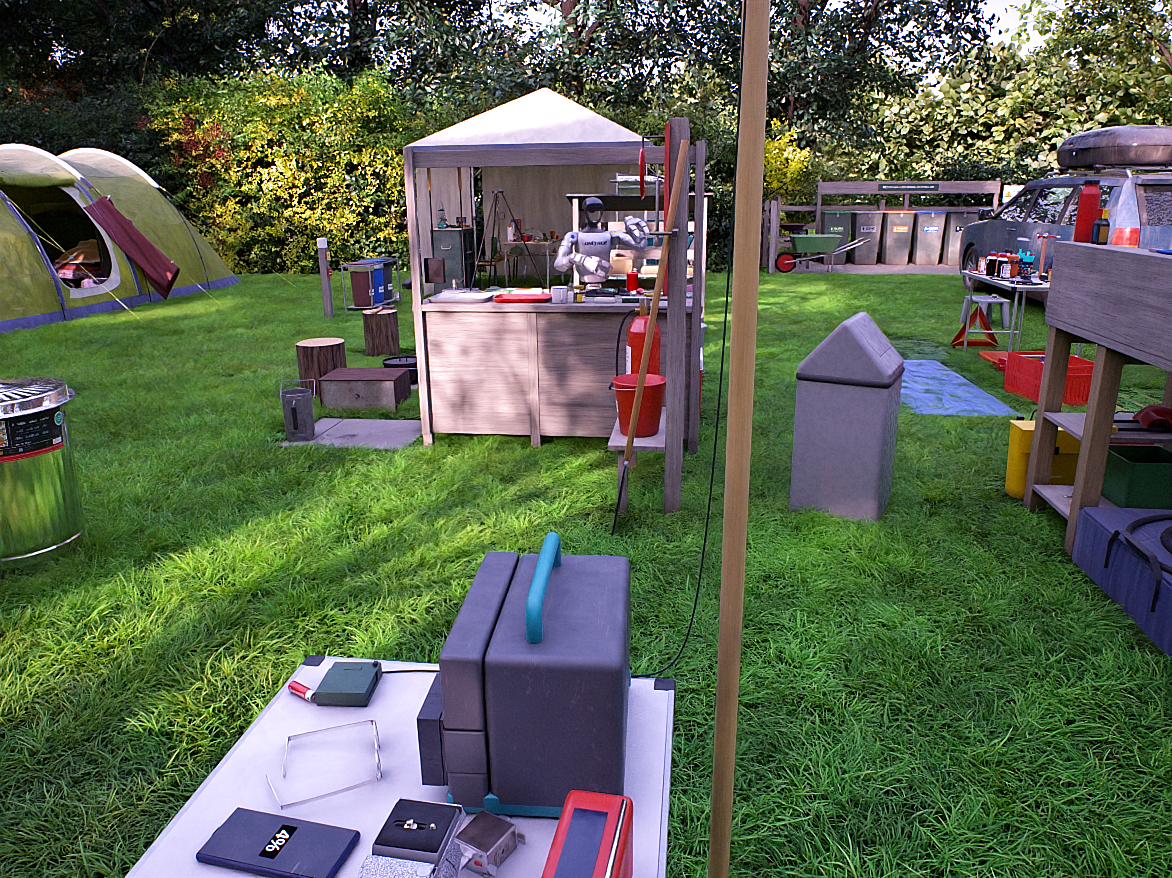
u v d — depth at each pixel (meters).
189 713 2.173
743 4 0.925
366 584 2.838
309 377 5.566
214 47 17.702
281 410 5.231
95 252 11.252
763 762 2.005
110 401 5.442
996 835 1.718
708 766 1.992
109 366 6.735
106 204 10.295
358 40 16.707
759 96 0.942
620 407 3.546
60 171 10.161
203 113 14.757
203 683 2.299
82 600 2.742
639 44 16.908
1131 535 2.639
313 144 14.213
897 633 2.526
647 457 4.212
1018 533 3.191
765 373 6.164
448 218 11.697
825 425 3.370
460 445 4.473
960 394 5.548
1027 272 6.036
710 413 5.066
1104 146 7.763
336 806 0.904
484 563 1.040
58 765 1.972
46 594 2.808
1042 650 2.393
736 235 0.995
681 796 1.877
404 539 3.194
